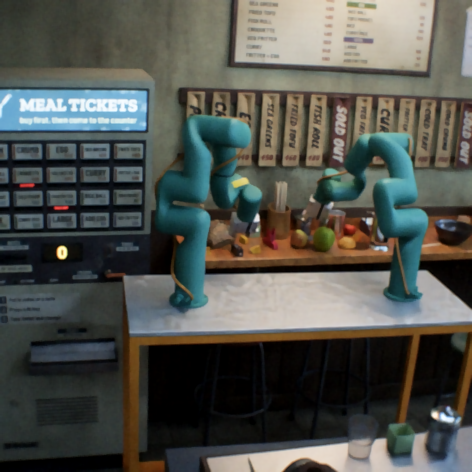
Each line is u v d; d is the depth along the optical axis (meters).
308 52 2.939
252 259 2.814
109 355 2.750
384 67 3.040
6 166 2.428
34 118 2.397
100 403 2.809
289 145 3.032
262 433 3.068
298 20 2.885
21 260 2.518
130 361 2.152
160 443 3.158
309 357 3.432
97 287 2.652
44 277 2.589
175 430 3.263
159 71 2.831
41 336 2.659
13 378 2.685
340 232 3.096
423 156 3.203
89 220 2.554
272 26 2.868
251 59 2.891
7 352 2.646
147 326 2.166
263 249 2.923
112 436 2.871
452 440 1.636
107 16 2.714
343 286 2.562
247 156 3.001
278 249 2.934
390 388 3.599
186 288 2.305
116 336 2.734
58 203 2.506
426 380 3.647
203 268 2.313
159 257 3.082
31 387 2.715
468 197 3.367
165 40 2.798
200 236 2.252
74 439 2.834
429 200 3.319
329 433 3.310
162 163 2.955
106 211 2.566
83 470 2.926
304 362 3.283
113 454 2.935
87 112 2.435
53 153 2.446
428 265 3.431
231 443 3.193
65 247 2.570
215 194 2.500
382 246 2.993
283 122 3.025
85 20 2.698
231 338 2.192
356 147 2.620
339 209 3.198
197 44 2.833
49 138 2.436
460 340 2.955
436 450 1.643
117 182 2.541
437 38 3.071
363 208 3.226
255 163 3.053
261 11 2.837
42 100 2.385
